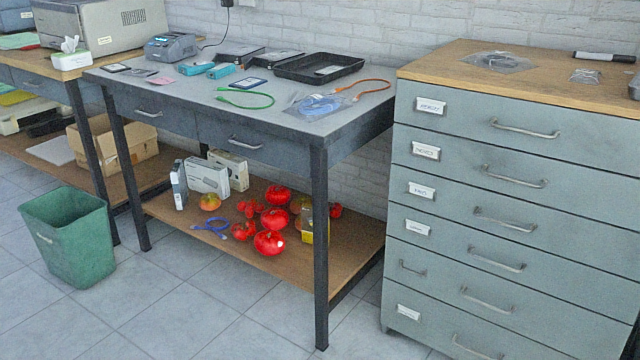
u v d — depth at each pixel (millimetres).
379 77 1479
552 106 954
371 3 1540
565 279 1089
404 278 1384
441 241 1252
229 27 1954
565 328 1140
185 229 1758
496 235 1153
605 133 917
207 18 2007
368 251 1618
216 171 1874
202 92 1380
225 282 1792
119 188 2031
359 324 1595
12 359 1492
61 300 1721
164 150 2359
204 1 1977
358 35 1615
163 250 1972
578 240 1034
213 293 1740
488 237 1163
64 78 1601
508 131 1027
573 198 1004
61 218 1872
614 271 1015
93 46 1709
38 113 2710
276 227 1693
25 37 2074
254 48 1722
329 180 1972
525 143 1016
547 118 969
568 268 1074
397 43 1543
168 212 1857
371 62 1628
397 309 1448
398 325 1480
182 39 1675
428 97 1106
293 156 1216
